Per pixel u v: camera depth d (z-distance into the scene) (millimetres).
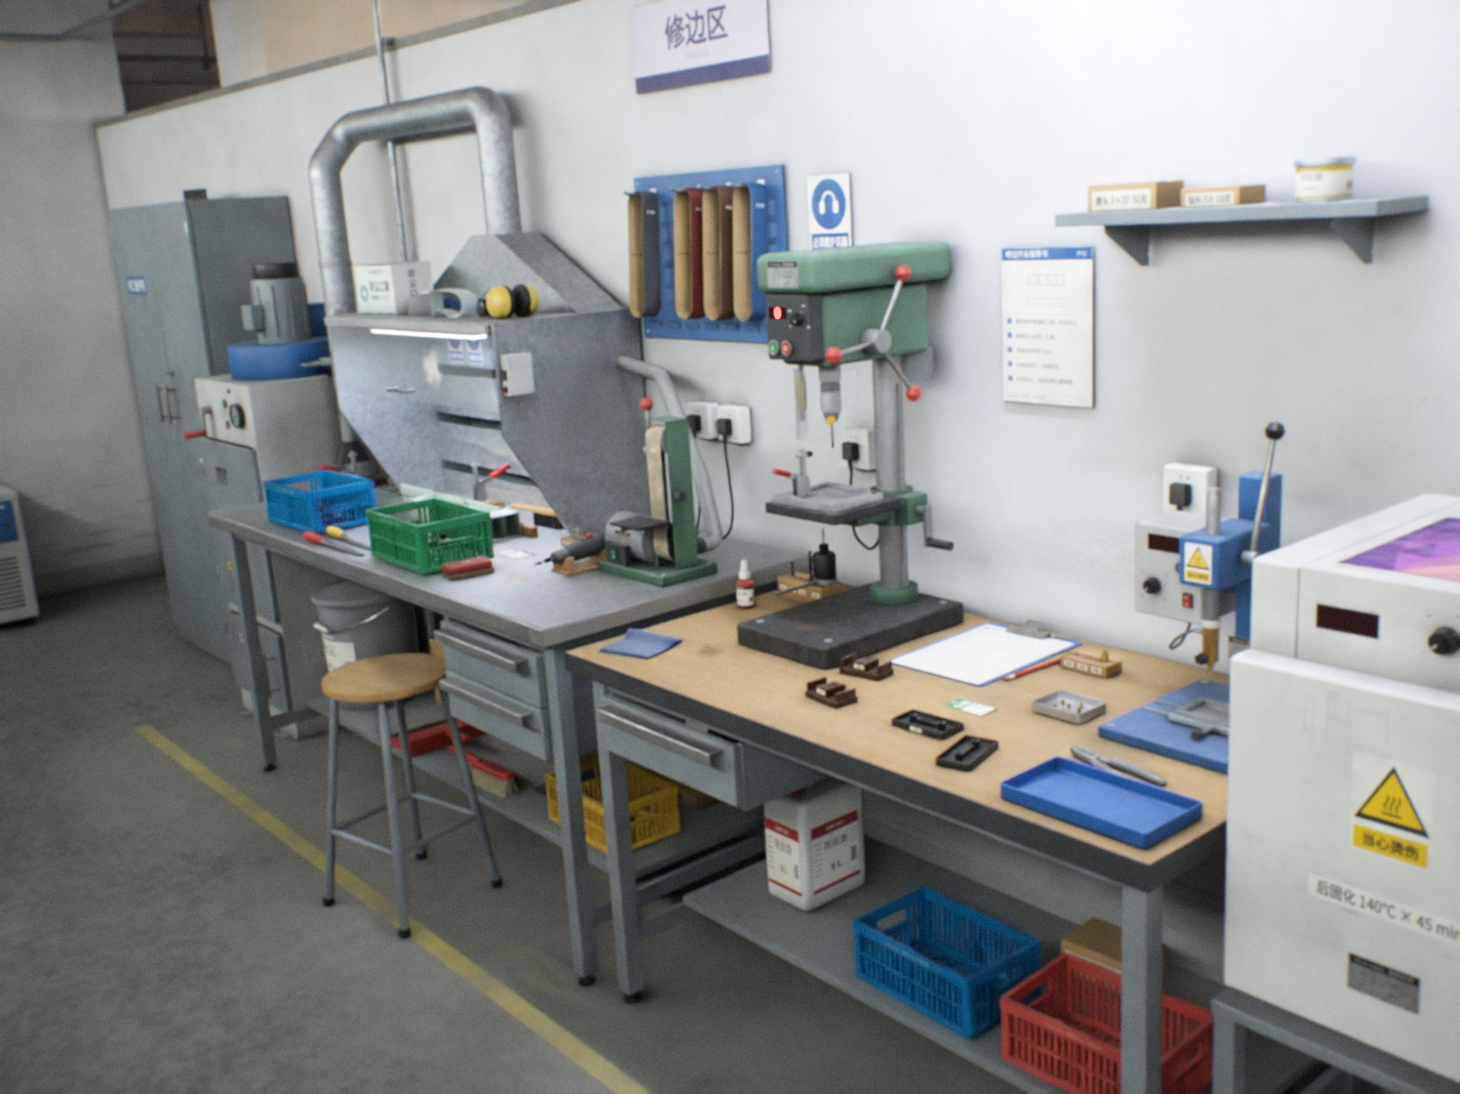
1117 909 2817
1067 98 2537
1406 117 2095
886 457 2841
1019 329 2708
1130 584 2638
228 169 5565
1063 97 2543
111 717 5072
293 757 4576
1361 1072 1783
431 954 3290
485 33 3959
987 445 2840
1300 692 1752
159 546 7171
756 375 3348
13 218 6533
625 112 3538
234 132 5448
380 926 3436
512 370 3390
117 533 7029
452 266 4008
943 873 3103
